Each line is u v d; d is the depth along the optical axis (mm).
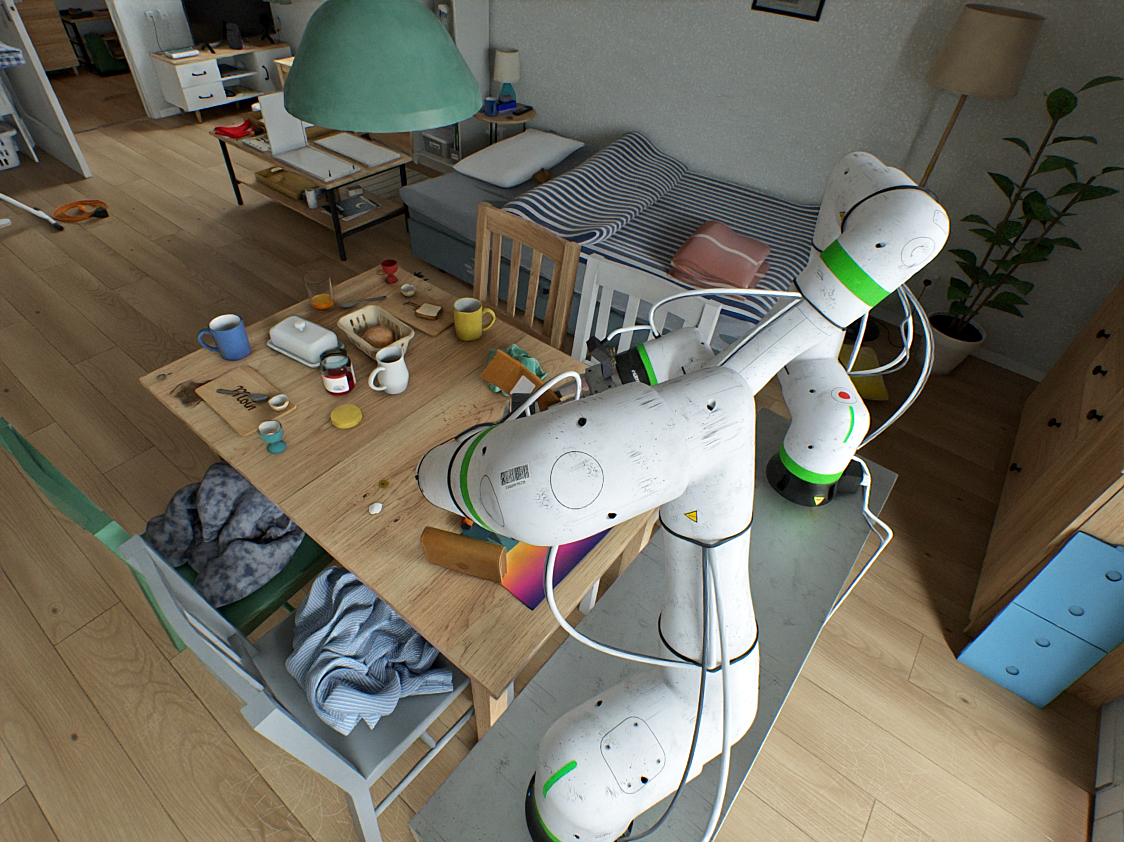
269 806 1450
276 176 3769
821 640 1856
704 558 614
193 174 4131
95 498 2089
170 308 2950
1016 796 1555
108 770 1482
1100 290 2585
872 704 1717
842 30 2686
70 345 2697
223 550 1396
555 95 3799
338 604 1264
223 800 1453
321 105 854
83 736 1535
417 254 3310
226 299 3034
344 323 1583
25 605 1785
